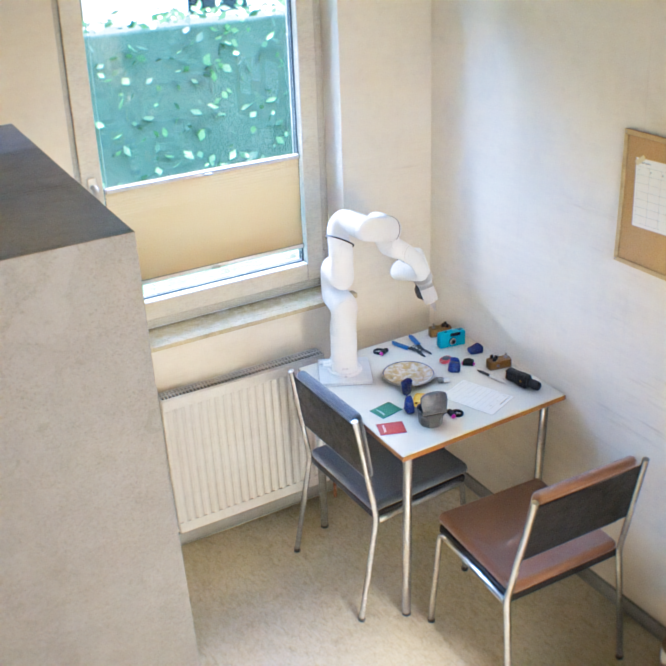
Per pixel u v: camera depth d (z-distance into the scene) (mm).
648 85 2397
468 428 2828
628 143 2504
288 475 3497
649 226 2511
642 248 2557
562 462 3152
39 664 1712
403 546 2923
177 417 3128
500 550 2656
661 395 2642
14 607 1636
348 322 3069
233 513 3415
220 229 3187
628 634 2907
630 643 2868
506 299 3221
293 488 3530
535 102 2826
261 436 3360
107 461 1633
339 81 3098
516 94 2897
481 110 3080
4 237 1505
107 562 1713
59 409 1544
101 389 1574
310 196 3321
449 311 3573
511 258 3138
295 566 3320
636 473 2486
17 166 1973
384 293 3546
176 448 3172
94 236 1488
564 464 3145
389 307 3585
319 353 3379
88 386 1558
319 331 3444
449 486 3051
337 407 2826
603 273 2745
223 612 3098
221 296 3276
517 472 3417
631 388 2752
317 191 3329
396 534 3476
